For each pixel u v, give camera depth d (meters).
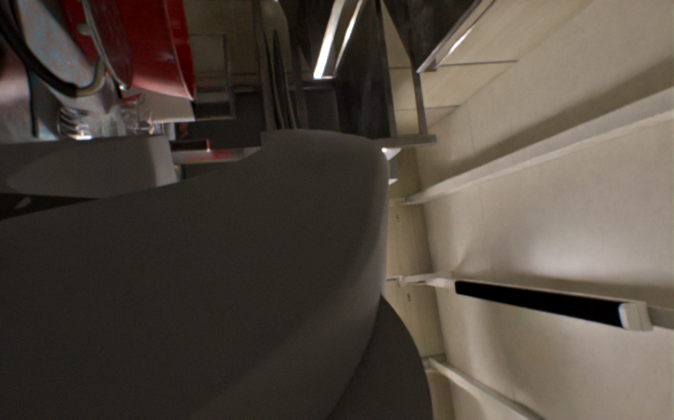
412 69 1.308
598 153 1.656
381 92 1.321
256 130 1.976
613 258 1.641
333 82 2.006
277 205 0.056
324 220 0.051
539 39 1.873
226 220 0.052
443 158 2.958
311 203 0.056
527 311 2.197
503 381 2.506
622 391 1.696
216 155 1.173
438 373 3.262
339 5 0.862
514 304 1.926
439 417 3.225
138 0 0.637
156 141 0.117
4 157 0.075
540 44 1.914
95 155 0.091
